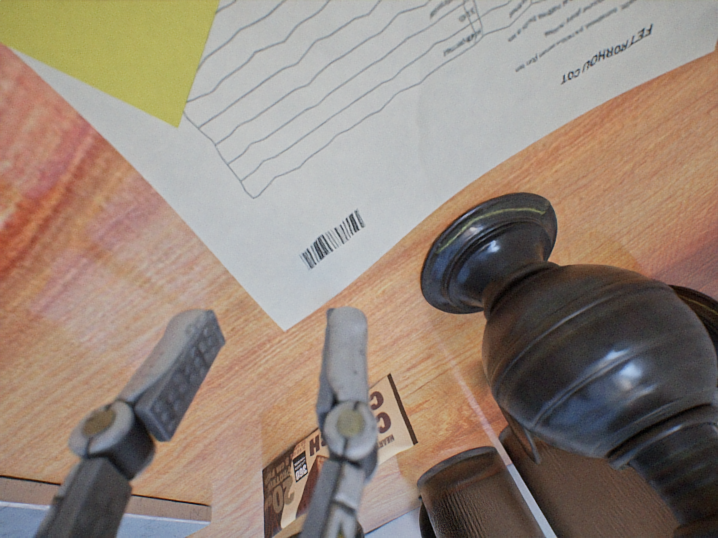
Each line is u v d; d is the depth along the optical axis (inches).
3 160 4.46
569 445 5.30
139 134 4.60
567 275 5.65
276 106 4.82
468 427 16.76
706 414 4.44
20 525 9.30
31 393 7.21
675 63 6.10
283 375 9.41
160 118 4.54
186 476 11.65
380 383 10.94
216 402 9.34
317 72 4.75
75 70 4.03
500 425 18.04
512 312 5.86
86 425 2.71
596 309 4.93
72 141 4.54
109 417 2.76
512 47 5.36
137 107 4.41
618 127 7.07
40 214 5.00
